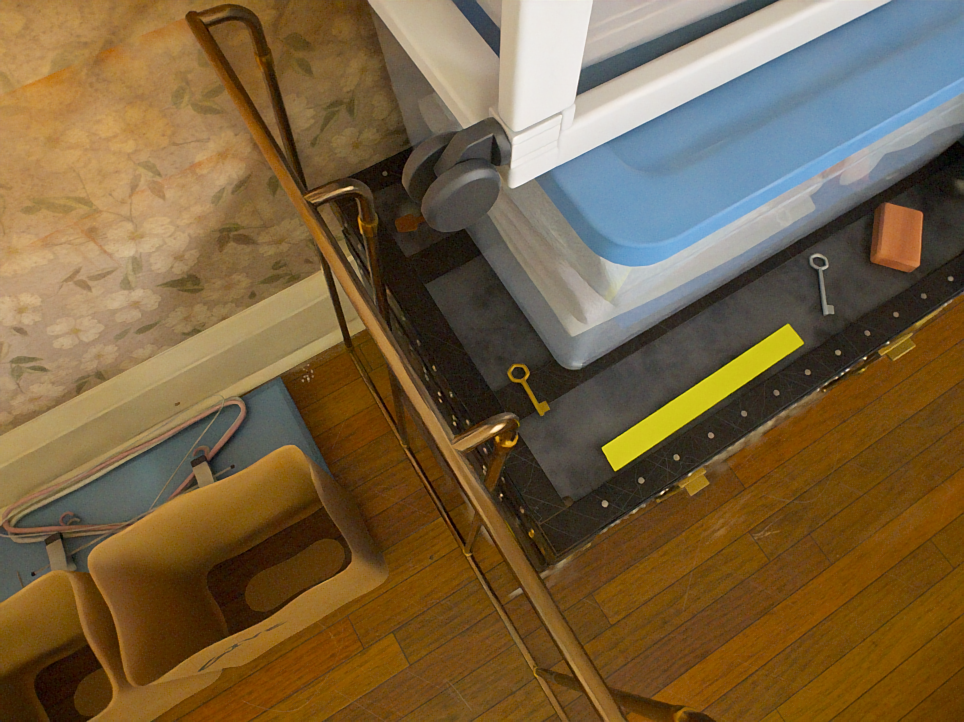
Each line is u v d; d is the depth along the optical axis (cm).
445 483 107.2
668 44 35.2
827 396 113.2
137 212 71.2
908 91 33.8
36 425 91.6
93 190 65.6
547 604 34.6
